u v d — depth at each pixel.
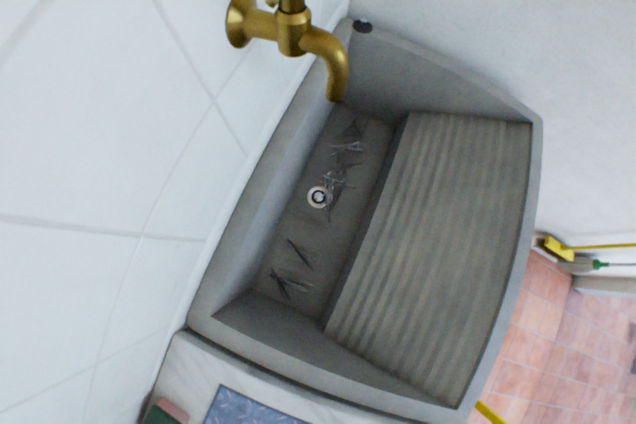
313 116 0.497
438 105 0.557
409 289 0.475
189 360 0.323
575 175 0.543
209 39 0.155
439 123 0.569
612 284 0.859
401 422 0.322
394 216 0.557
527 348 1.098
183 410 0.308
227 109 0.234
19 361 0.085
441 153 0.540
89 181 0.114
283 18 0.149
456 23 0.391
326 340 0.498
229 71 0.203
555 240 0.897
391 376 0.416
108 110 0.108
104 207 0.133
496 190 0.445
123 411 0.232
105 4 0.073
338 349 0.469
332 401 0.332
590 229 0.698
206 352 0.327
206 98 0.191
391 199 0.575
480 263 0.418
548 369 1.062
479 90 0.442
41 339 0.102
